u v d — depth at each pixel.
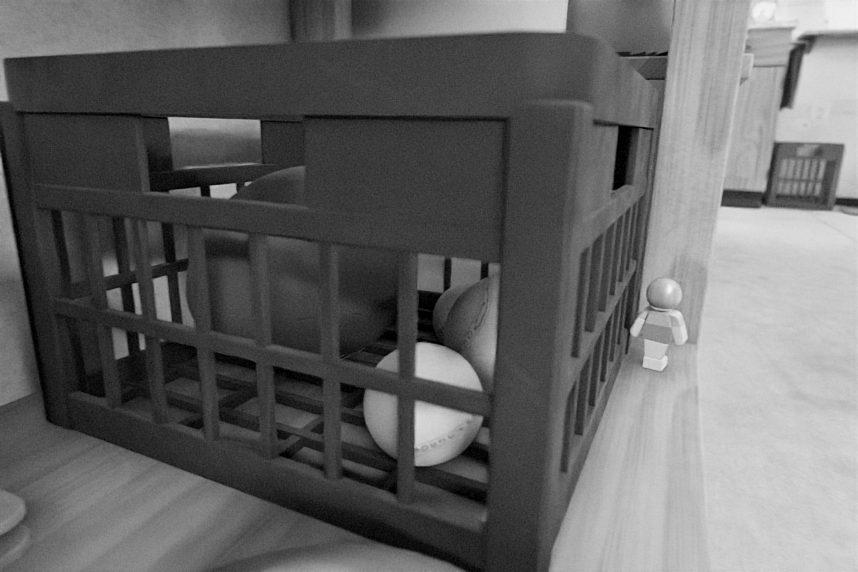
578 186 0.214
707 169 0.541
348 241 0.258
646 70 0.611
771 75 2.727
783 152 2.977
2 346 0.431
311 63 0.242
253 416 0.399
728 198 3.002
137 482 0.339
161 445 0.354
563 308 0.221
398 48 0.224
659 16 0.650
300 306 0.382
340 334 0.417
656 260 0.579
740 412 0.779
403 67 0.225
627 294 0.533
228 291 0.361
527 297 0.225
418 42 0.220
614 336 0.456
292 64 0.247
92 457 0.363
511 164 0.215
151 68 0.282
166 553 0.283
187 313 0.596
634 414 0.434
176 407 0.429
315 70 0.242
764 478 0.629
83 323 0.489
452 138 0.226
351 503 0.295
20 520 0.278
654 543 0.298
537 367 0.230
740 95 2.794
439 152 0.230
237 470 0.328
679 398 0.462
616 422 0.421
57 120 0.327
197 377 0.467
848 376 0.904
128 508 0.316
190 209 0.296
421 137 0.232
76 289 0.401
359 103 0.237
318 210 0.262
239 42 0.617
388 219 0.246
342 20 0.670
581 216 0.228
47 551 0.283
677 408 0.445
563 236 0.213
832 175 3.019
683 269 0.570
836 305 1.286
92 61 0.299
